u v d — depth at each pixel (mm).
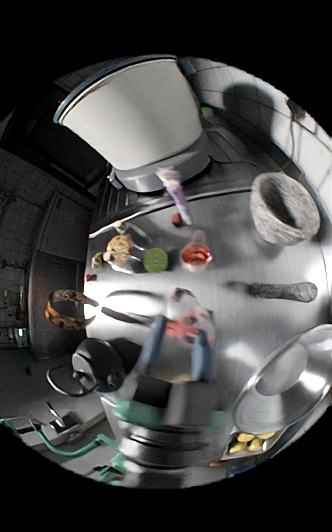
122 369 231
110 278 332
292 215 135
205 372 83
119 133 140
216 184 243
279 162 151
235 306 197
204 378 78
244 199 213
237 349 179
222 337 196
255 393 126
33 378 442
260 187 123
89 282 372
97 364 204
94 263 340
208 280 227
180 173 247
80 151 1500
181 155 209
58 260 1387
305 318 123
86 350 224
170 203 288
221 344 194
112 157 215
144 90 54
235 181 223
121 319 296
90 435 210
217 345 197
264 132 128
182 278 249
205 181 263
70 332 1355
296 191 99
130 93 56
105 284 337
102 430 278
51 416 200
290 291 133
